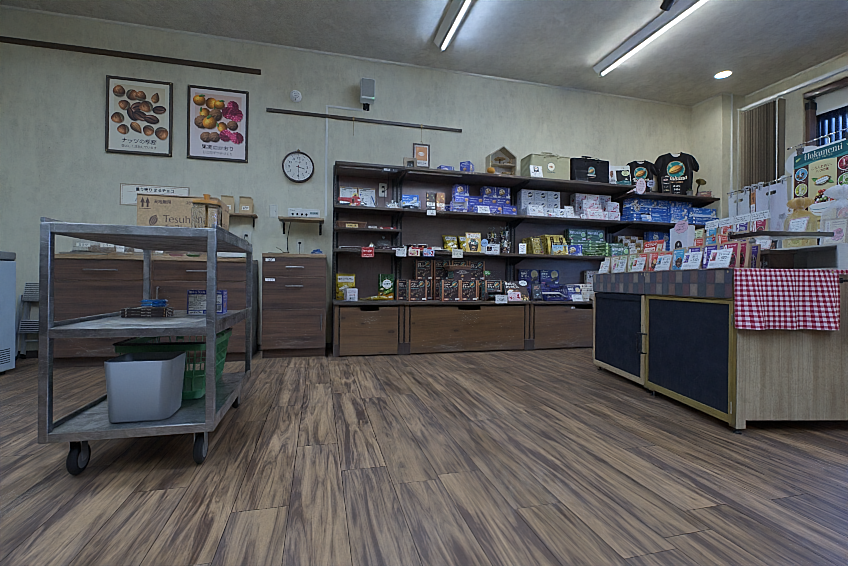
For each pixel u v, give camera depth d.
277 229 3.525
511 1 2.946
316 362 3.031
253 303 3.252
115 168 3.218
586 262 4.282
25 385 2.291
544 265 4.157
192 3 2.998
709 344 1.779
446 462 1.373
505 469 1.325
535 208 3.854
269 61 3.508
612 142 4.387
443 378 2.569
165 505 1.092
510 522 1.032
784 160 3.875
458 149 3.943
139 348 1.443
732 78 4.007
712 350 1.761
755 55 3.599
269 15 3.128
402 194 3.783
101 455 1.396
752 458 1.423
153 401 1.282
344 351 3.261
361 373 2.685
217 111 3.391
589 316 3.834
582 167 3.904
